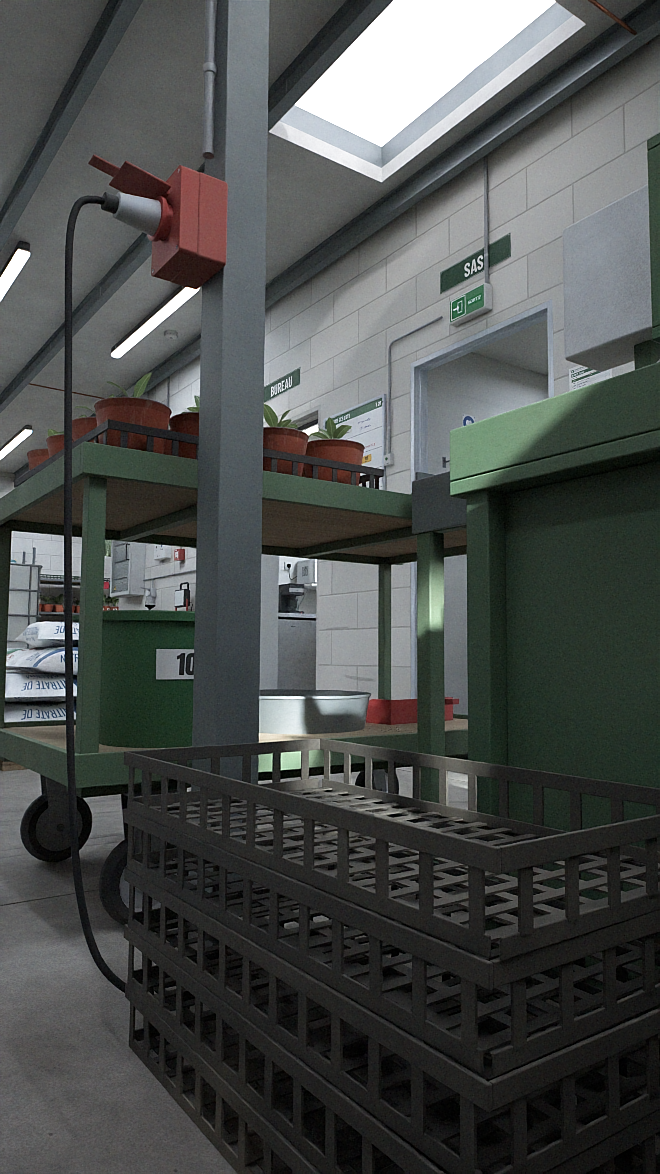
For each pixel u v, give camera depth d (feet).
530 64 11.135
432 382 16.523
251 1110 2.284
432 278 13.603
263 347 4.296
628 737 2.800
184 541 6.923
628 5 10.071
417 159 13.215
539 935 1.682
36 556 36.650
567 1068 1.704
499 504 3.325
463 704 16.444
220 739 3.999
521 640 3.225
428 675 5.113
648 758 2.732
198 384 21.173
